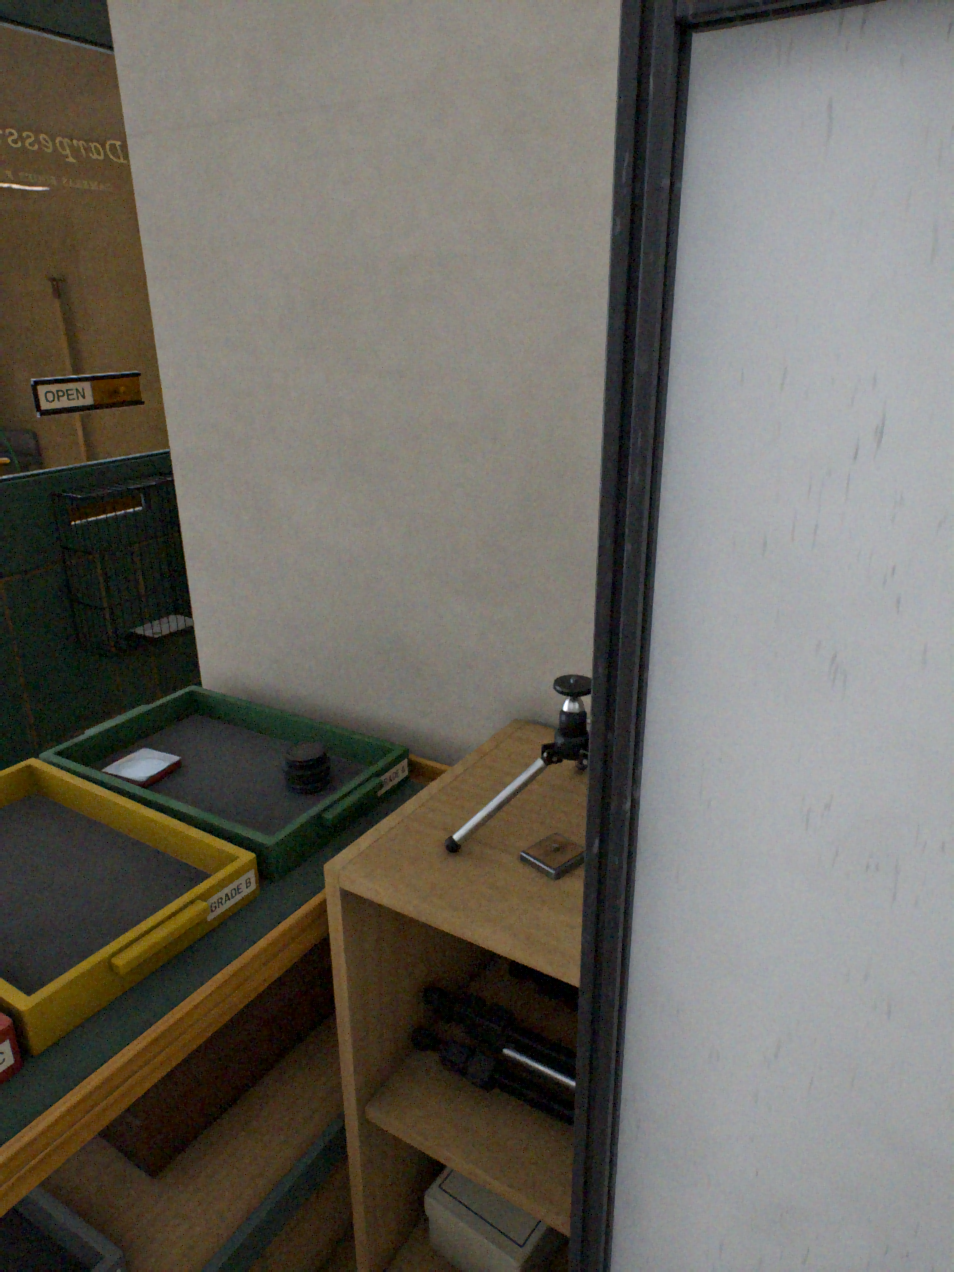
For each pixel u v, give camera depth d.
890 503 0.334
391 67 0.934
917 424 0.322
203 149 1.100
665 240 0.323
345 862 0.820
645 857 0.446
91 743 1.177
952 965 0.389
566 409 0.949
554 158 0.873
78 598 2.412
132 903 0.909
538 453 0.984
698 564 0.380
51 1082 0.713
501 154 0.900
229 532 1.295
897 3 0.285
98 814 1.050
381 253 1.011
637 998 0.477
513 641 1.083
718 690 0.390
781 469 0.346
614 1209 0.540
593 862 0.425
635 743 0.405
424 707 1.197
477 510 1.051
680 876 0.433
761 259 0.328
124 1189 0.961
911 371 0.317
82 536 2.382
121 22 1.106
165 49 1.083
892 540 0.338
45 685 2.376
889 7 0.286
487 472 1.027
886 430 0.326
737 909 0.417
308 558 1.225
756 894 0.410
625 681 0.383
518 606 1.063
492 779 0.959
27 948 0.848
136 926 0.812
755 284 0.332
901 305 0.311
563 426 0.957
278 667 1.331
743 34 0.312
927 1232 0.440
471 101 0.900
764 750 0.385
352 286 1.046
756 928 0.415
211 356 1.203
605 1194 0.499
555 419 0.960
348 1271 1.163
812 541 0.348
